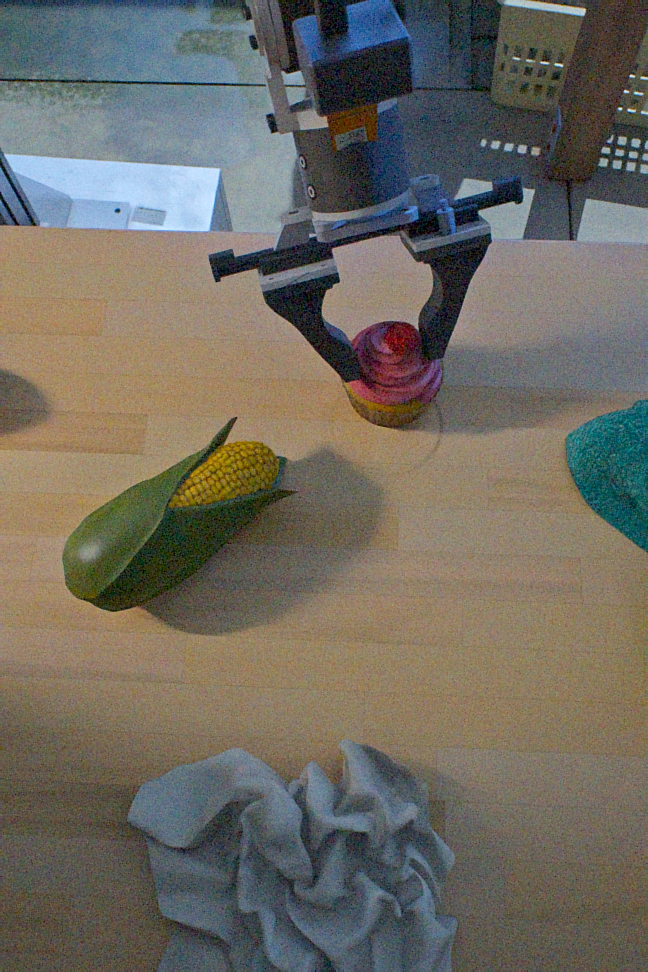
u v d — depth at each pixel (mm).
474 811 469
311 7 380
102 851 465
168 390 562
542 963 442
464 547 521
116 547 463
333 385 561
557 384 558
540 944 445
